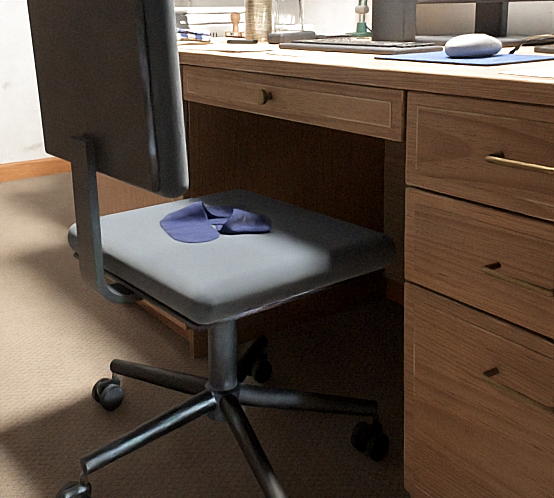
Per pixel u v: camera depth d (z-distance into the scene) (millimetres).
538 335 987
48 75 1281
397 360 1778
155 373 1509
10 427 1532
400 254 2050
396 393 1634
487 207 1028
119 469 1389
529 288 941
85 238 1210
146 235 1336
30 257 2520
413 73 1079
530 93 930
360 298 2074
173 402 1603
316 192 1941
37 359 1808
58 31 1218
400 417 1545
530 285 940
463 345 1080
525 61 1149
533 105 954
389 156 2048
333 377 1699
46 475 1379
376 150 2043
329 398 1414
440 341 1115
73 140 1193
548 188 945
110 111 1118
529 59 1166
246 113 1787
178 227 1372
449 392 1112
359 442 1421
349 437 1476
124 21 1037
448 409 1117
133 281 1230
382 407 1580
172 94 1035
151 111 1035
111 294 1217
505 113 986
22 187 3480
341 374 1712
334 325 1962
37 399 1631
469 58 1211
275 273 1165
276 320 1915
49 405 1606
